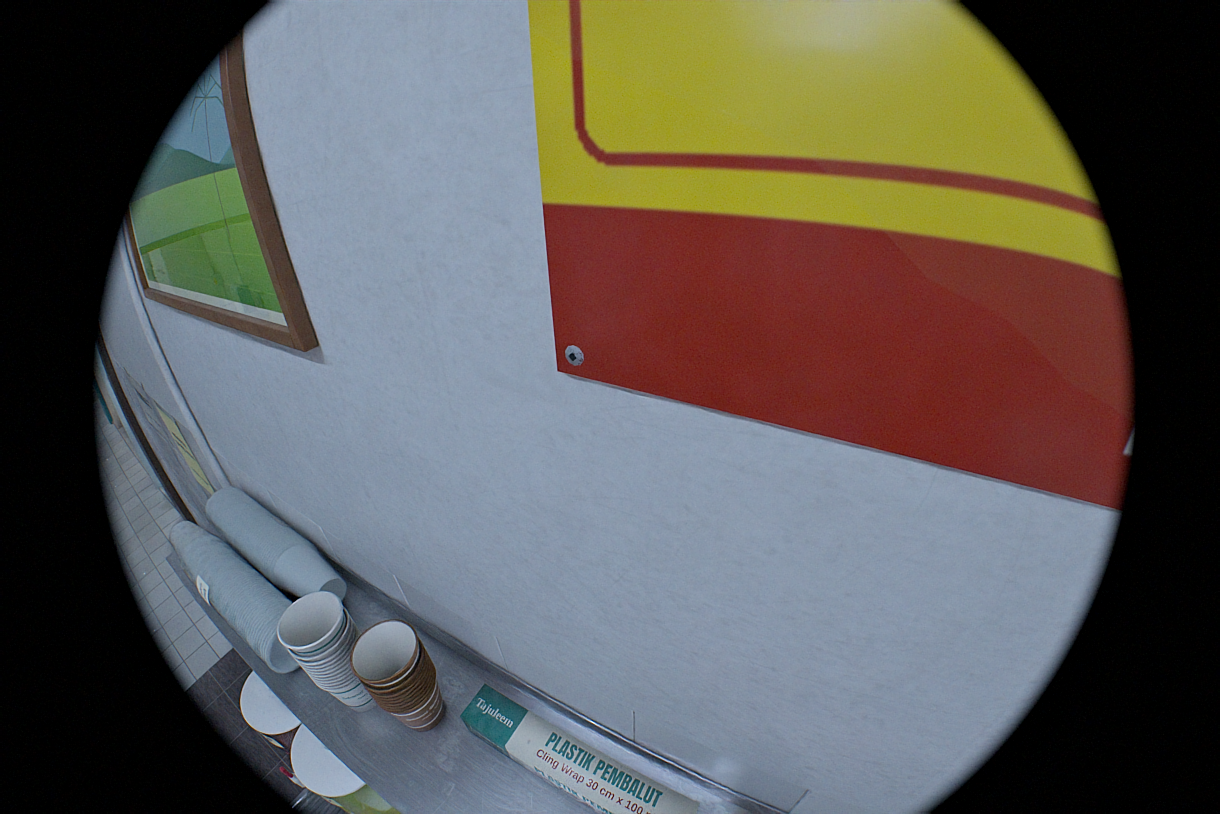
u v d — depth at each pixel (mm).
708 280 213
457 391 355
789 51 155
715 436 257
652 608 369
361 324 378
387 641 552
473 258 281
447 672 654
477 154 243
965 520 208
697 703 414
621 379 265
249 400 630
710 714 413
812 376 210
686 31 167
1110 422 152
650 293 230
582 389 290
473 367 332
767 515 266
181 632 2247
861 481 226
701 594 330
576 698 550
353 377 428
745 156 180
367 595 772
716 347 227
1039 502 185
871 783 352
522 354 301
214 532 892
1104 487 163
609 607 401
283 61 279
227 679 2049
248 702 797
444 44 219
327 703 602
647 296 232
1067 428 164
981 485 196
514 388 321
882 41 139
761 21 154
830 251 182
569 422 310
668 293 225
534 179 234
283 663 634
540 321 279
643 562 345
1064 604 197
